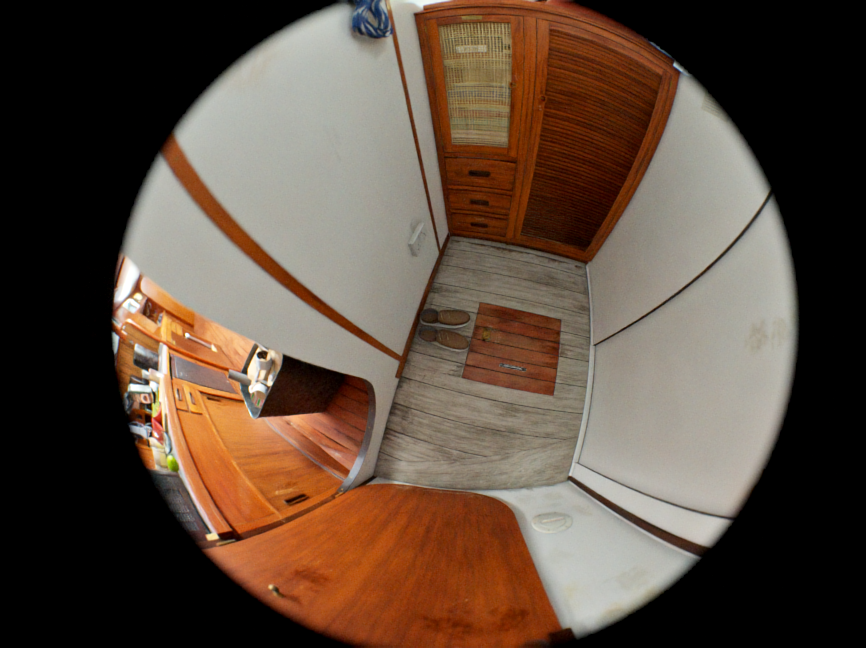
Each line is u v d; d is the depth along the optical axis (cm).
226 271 15.8
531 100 39.5
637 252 61.9
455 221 119.4
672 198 32.5
